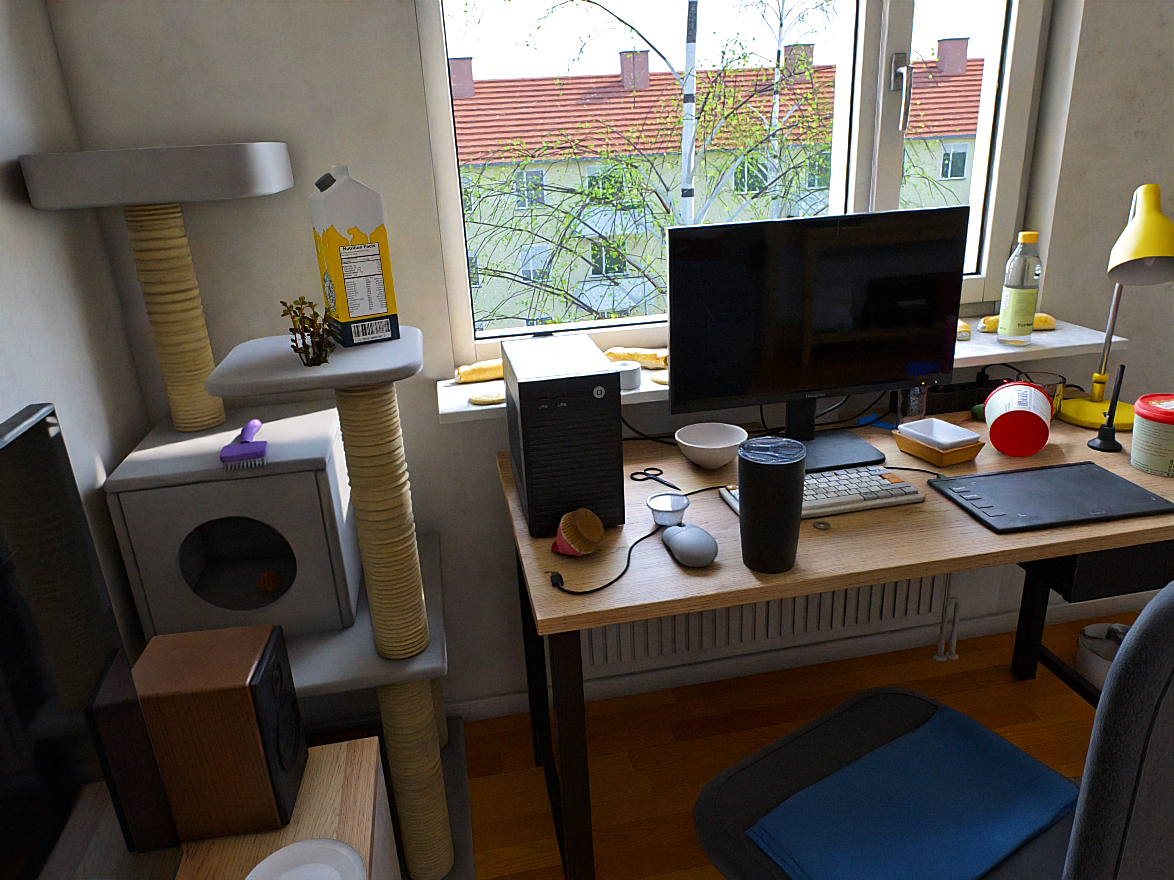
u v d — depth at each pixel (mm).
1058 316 1899
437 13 1534
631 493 1392
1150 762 600
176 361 1419
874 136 1612
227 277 1535
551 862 1565
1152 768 605
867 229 1374
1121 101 1750
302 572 1372
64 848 691
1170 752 613
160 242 1353
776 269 1367
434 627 1411
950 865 964
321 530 1353
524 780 1768
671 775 1759
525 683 1963
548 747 1703
